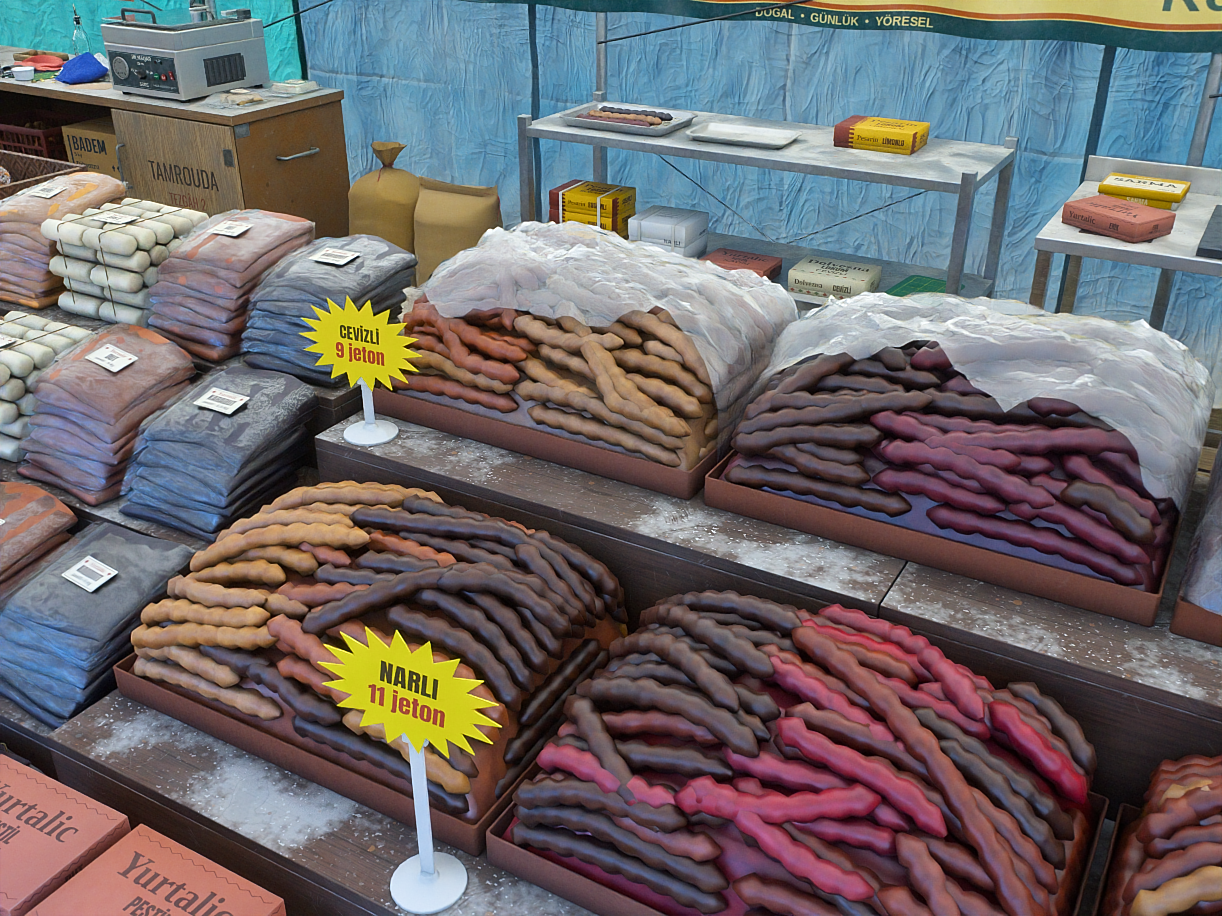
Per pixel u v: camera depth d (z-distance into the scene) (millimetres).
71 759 1486
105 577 1644
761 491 1561
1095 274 3772
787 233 4229
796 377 1576
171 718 1523
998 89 3682
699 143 3493
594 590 1515
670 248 3694
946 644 1383
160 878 1242
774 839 1125
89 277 2107
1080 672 1311
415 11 4654
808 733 1173
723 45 4065
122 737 1491
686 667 1261
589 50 4338
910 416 1484
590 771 1222
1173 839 1119
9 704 1624
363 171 5108
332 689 1377
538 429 1734
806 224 4181
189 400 1831
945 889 1078
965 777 1176
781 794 1148
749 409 1579
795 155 3362
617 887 1231
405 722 1173
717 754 1228
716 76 4129
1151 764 1314
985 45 3641
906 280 3610
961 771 1176
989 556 1432
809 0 3759
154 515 1772
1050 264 2951
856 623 1379
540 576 1448
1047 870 1128
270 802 1390
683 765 1200
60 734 1496
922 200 3949
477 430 1776
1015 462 1413
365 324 1717
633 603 1608
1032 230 3793
